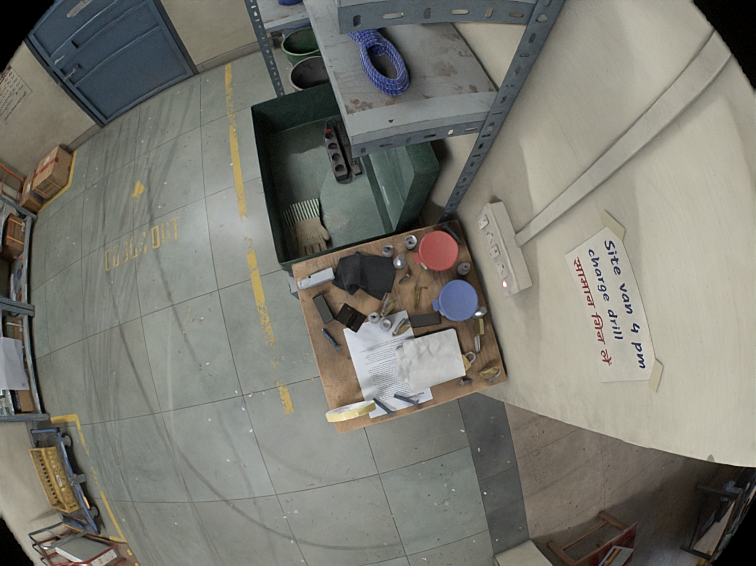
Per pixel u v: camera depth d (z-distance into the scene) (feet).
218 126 6.536
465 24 1.750
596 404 1.671
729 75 0.271
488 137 1.982
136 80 5.979
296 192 4.874
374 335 3.105
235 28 5.879
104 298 5.995
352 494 5.498
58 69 3.633
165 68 6.162
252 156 6.403
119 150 6.538
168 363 5.816
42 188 5.845
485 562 5.226
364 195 4.863
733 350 0.622
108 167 6.474
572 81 1.138
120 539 5.091
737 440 0.525
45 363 5.746
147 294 6.006
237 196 6.277
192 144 6.482
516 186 2.048
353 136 1.683
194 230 6.186
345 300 3.151
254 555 5.252
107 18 3.470
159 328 5.911
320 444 5.635
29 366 5.302
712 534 4.501
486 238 2.490
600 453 5.529
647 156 0.901
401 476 5.549
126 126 6.650
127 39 4.531
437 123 1.741
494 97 1.719
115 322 5.921
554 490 5.444
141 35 4.665
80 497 4.669
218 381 5.780
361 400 3.024
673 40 0.457
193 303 5.981
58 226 6.278
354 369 3.064
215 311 5.961
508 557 4.972
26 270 5.737
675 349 0.978
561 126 1.372
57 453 4.784
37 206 6.187
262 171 4.193
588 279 1.553
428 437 5.652
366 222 4.804
